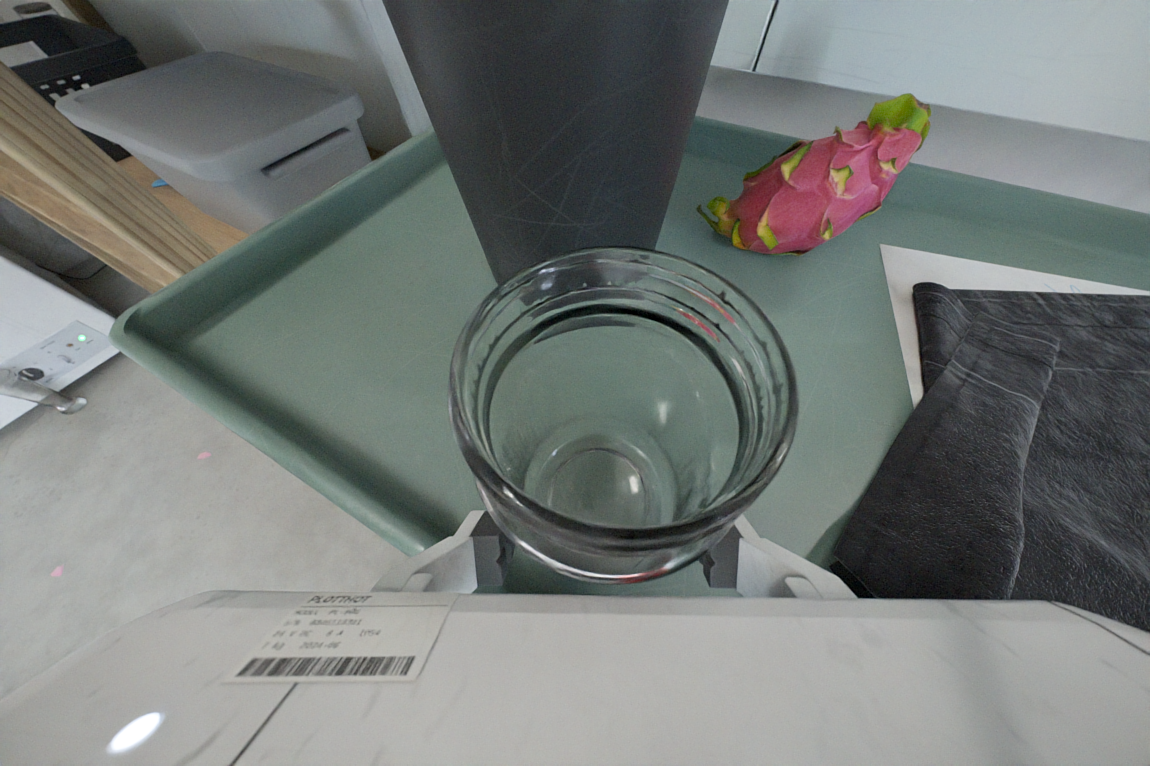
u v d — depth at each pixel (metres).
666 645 0.059
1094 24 0.247
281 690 0.053
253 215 0.457
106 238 0.557
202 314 0.240
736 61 0.353
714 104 0.387
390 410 0.210
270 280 0.266
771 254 0.277
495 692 0.052
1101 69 0.260
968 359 0.215
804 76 0.338
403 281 0.269
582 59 0.118
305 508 0.922
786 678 0.053
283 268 0.271
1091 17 0.246
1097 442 0.195
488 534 0.106
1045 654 0.056
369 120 0.670
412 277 0.272
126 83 0.482
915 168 0.300
